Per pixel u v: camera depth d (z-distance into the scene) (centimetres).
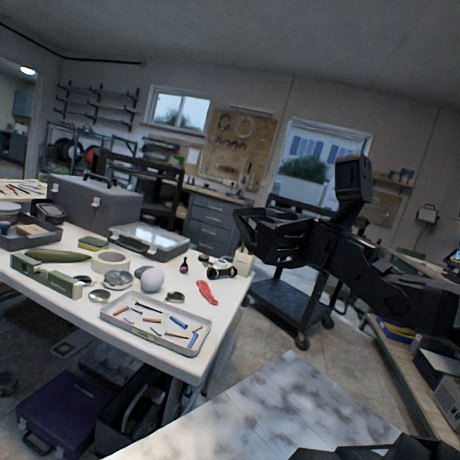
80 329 127.7
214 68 292.5
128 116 335.1
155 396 97.2
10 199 87.4
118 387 98.2
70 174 308.2
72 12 231.9
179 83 307.7
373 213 262.1
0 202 74.9
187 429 29.8
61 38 304.2
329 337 190.3
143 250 80.7
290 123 286.6
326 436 33.1
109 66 332.5
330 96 261.9
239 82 287.0
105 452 69.7
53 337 117.2
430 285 16.5
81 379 91.4
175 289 67.3
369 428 35.7
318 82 263.0
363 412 39.0
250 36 215.7
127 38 273.2
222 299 68.9
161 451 26.2
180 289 68.1
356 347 184.2
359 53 194.1
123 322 45.3
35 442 69.7
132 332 45.5
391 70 202.4
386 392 138.6
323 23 171.3
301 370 46.9
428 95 219.8
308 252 24.9
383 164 257.3
